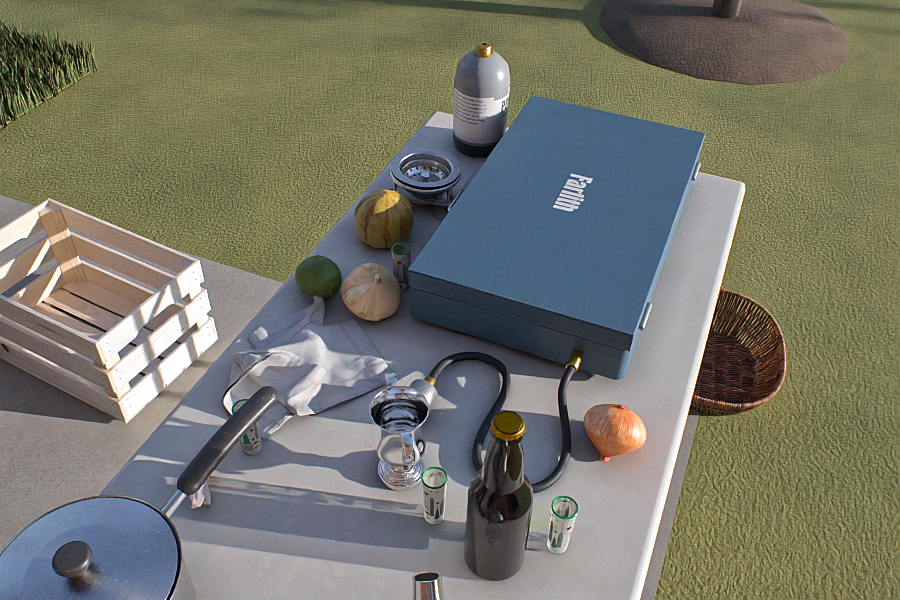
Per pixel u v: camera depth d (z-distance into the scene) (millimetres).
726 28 3491
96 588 734
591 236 1154
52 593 730
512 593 856
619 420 953
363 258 1259
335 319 1157
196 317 1985
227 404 1023
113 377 1793
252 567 870
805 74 3293
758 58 3317
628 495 950
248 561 875
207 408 1030
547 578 870
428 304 1117
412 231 1313
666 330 1158
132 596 735
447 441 1002
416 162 1370
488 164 1285
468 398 1054
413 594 721
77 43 3113
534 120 1390
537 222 1175
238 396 1042
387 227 1236
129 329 1787
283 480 953
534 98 1447
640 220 1185
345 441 997
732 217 1366
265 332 1125
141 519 796
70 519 792
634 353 1122
